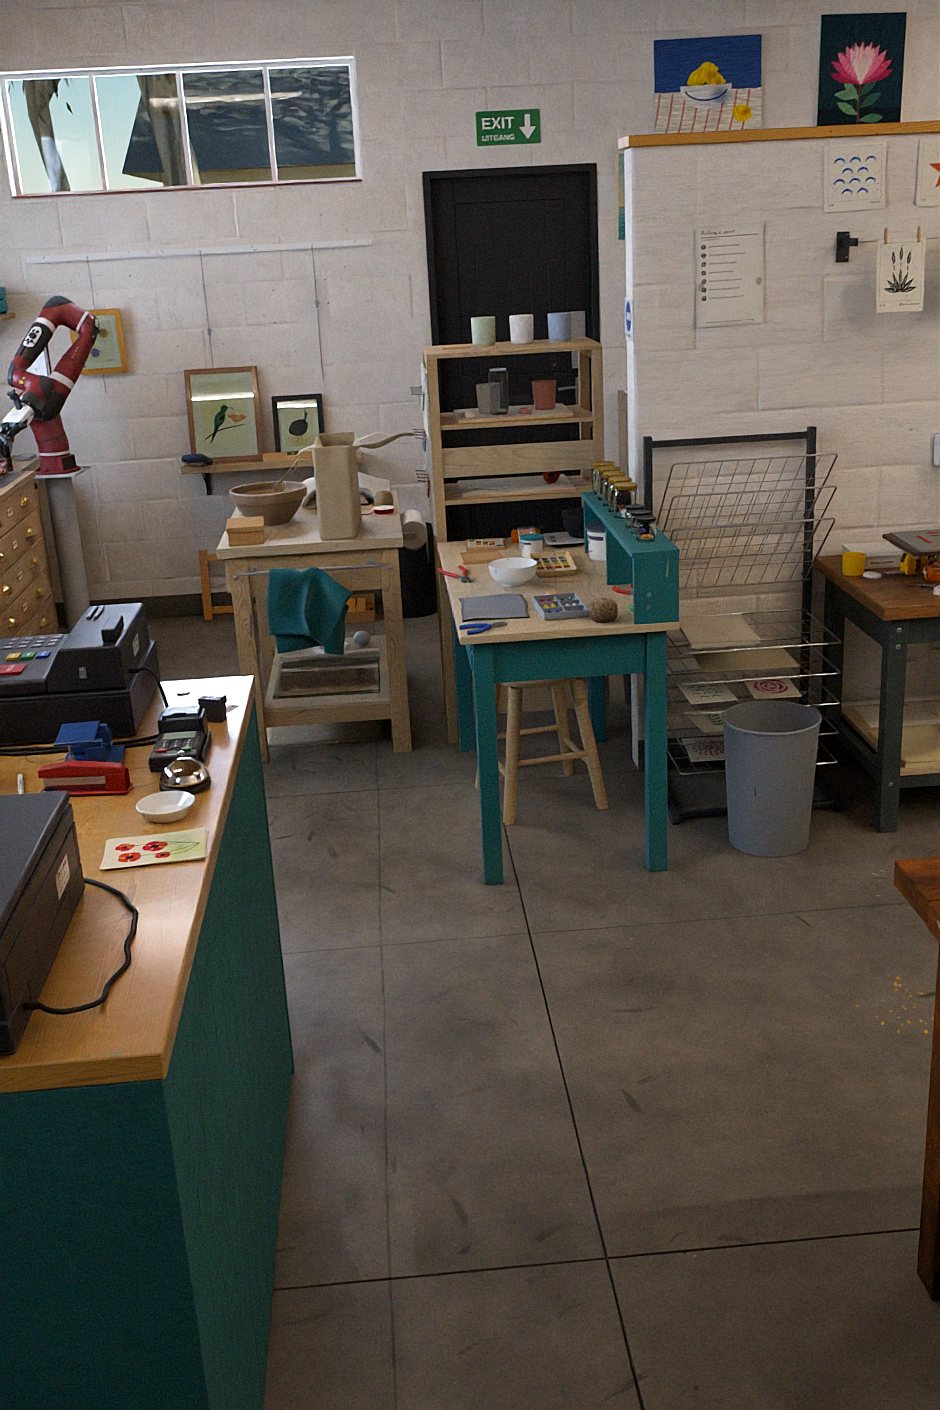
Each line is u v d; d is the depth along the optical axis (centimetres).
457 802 461.5
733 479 448.7
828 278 430.7
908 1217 262.3
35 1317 165.9
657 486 447.4
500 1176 279.5
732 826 416.4
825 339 436.2
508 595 411.5
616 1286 249.1
